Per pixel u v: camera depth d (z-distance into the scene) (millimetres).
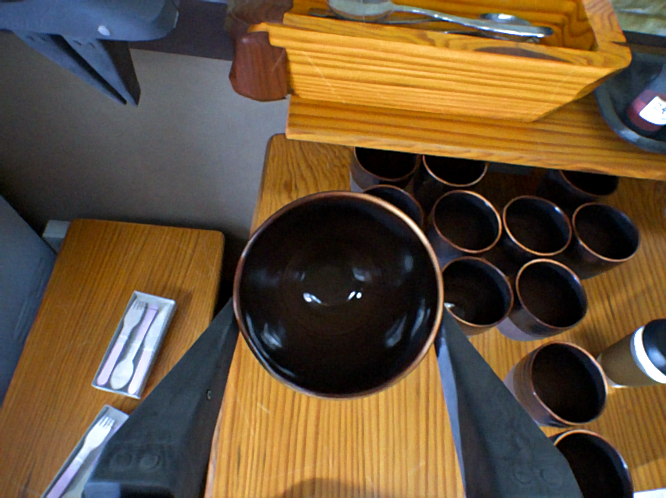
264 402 487
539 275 523
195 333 822
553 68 364
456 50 351
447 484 473
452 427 157
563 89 387
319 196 171
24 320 932
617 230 556
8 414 728
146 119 692
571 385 485
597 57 367
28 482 691
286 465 462
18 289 901
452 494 469
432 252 174
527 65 361
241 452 463
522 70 366
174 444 122
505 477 117
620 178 695
